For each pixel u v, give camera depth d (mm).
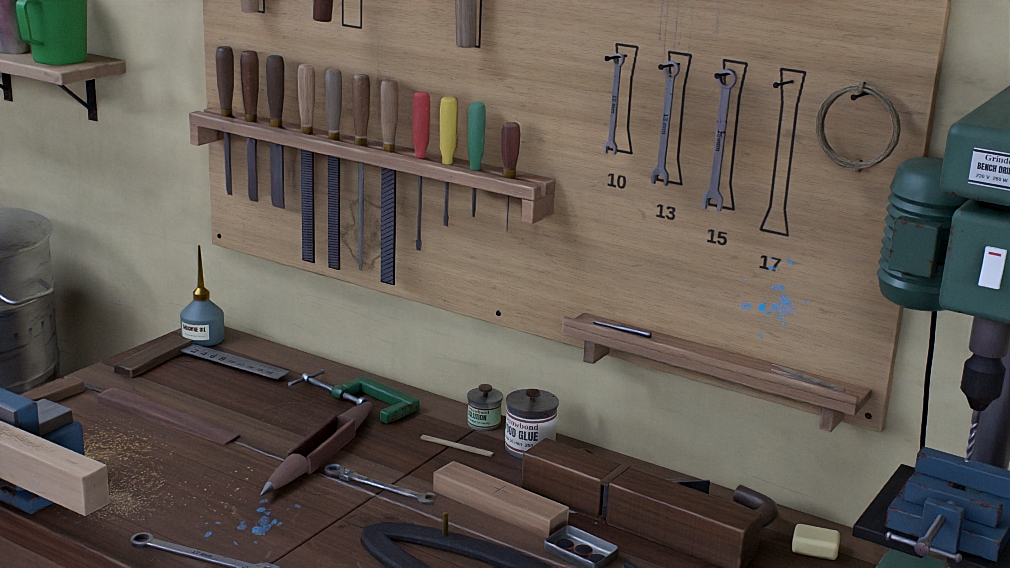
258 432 2030
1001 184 1293
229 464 1933
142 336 2584
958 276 1356
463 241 2069
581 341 2000
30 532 1773
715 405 1928
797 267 1777
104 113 2466
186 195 2408
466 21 1909
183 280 2475
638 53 1817
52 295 2508
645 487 1789
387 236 2102
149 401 2083
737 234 1811
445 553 1734
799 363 1814
